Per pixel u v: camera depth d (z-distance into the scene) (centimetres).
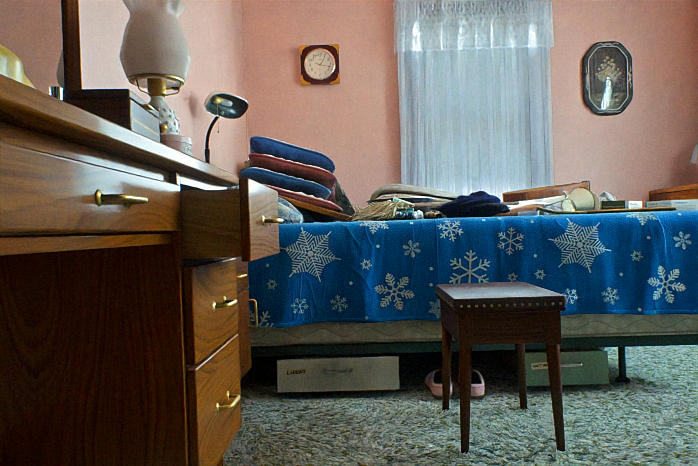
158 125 98.1
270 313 205.9
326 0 405.1
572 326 207.7
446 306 176.1
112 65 188.3
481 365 252.6
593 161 402.2
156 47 116.6
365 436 170.0
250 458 156.0
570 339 208.6
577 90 401.7
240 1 401.7
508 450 156.2
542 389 213.2
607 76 397.9
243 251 96.7
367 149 405.9
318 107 406.3
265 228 111.9
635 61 400.5
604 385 214.1
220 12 341.2
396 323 209.2
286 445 164.7
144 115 89.9
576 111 402.0
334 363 208.6
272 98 407.0
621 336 208.7
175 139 104.7
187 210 97.9
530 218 207.9
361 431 174.5
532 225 205.8
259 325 206.6
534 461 149.1
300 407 200.7
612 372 232.6
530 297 151.4
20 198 50.7
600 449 156.3
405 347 210.1
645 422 173.3
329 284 207.1
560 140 402.5
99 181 66.2
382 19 404.3
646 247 203.7
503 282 187.7
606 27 400.6
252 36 406.7
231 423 120.9
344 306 206.7
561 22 401.3
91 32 174.2
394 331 209.3
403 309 205.7
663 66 400.1
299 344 210.8
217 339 111.7
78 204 61.1
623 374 215.0
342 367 208.5
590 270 203.7
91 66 173.4
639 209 216.4
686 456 148.4
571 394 205.1
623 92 398.8
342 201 325.3
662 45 399.9
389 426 178.3
